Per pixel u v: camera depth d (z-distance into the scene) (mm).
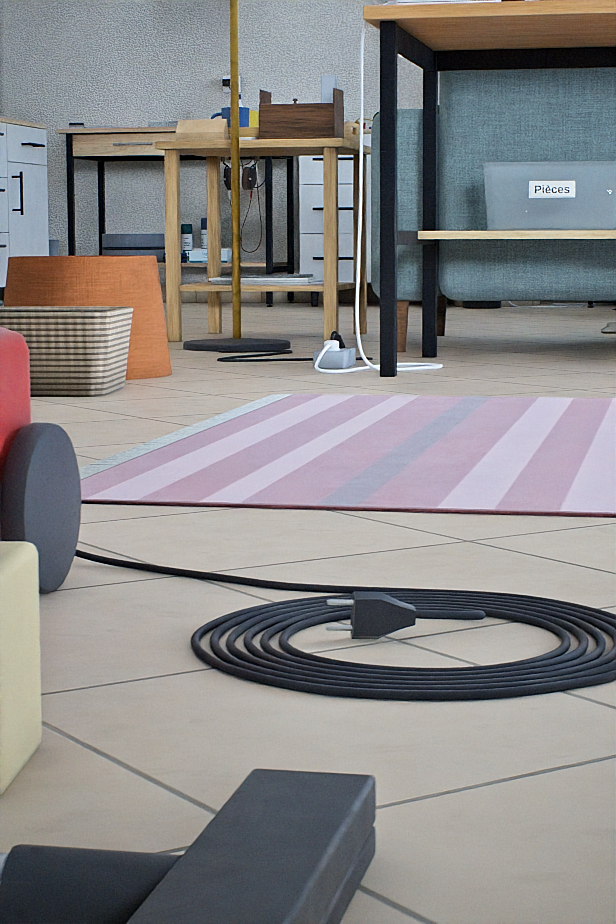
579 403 3092
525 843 870
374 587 1475
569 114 4341
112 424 2827
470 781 969
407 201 4445
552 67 4213
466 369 3958
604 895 800
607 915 777
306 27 7822
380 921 771
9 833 887
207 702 1136
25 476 1421
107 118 8050
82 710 1118
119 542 1734
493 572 1571
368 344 4887
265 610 1388
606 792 949
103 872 729
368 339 5123
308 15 7814
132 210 8078
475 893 804
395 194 3713
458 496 1995
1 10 8088
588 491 2030
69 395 3314
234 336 4728
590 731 1066
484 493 2017
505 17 3619
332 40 7807
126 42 7991
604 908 785
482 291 4440
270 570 1585
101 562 1603
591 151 4341
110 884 725
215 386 3537
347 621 1374
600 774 981
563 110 4342
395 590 1470
